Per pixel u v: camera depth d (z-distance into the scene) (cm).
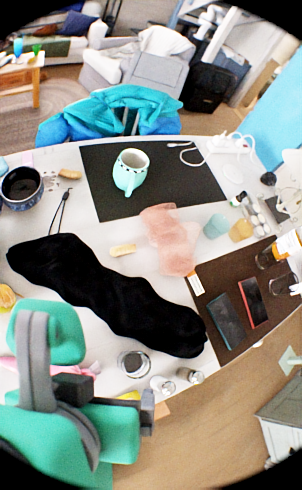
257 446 105.6
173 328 49.2
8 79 120.1
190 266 58.5
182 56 159.2
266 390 127.7
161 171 71.4
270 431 98.3
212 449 99.9
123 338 48.9
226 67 205.4
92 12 168.5
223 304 58.5
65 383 13.3
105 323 49.1
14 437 5.5
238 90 244.0
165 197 67.6
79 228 56.0
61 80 191.3
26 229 51.4
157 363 48.7
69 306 16.1
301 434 72.6
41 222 53.3
